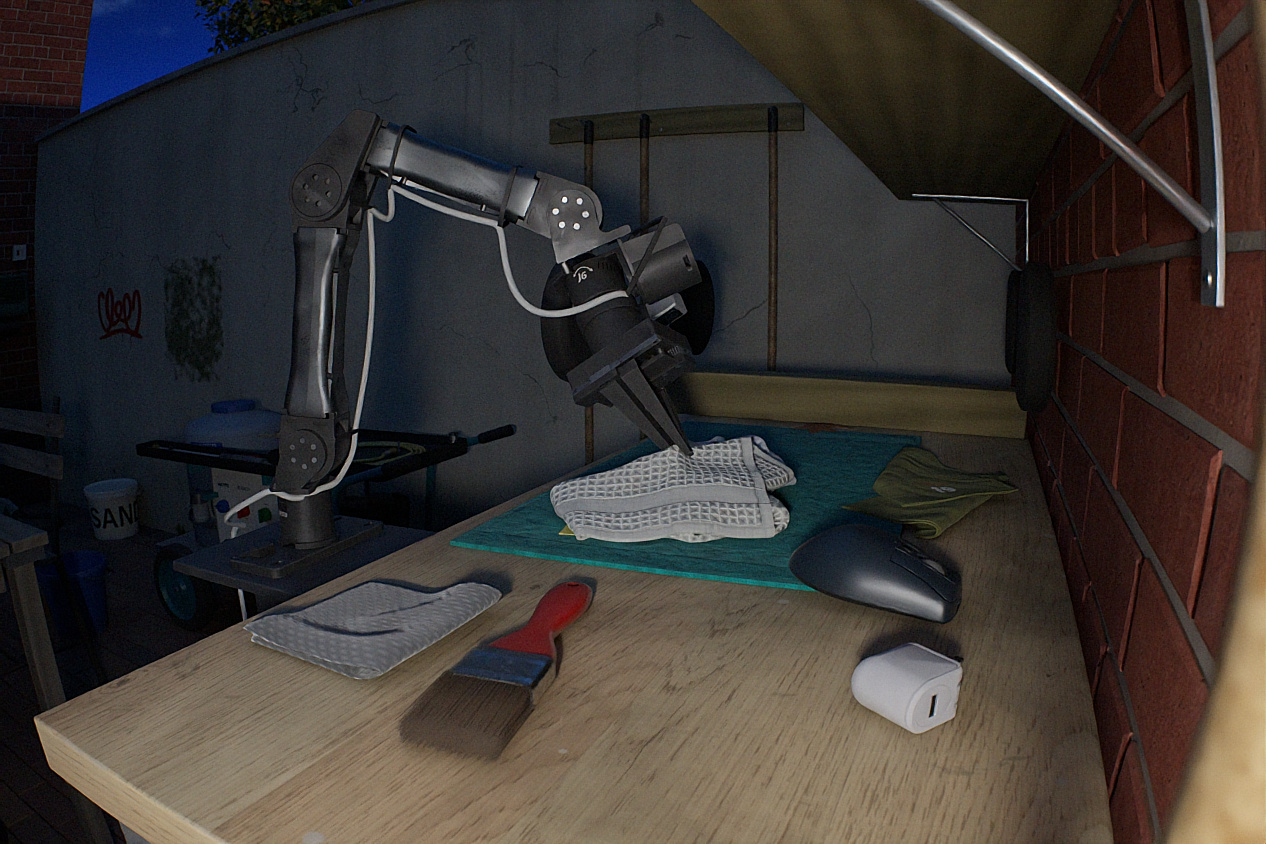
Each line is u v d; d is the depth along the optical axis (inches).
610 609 22.31
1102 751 15.31
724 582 24.33
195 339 126.55
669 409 31.47
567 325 38.79
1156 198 14.19
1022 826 12.09
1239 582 2.14
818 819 12.92
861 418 49.86
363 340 112.00
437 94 100.79
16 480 148.52
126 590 109.57
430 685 16.32
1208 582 9.88
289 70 109.67
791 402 51.33
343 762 14.30
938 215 81.45
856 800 13.40
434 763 14.55
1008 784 13.40
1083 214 25.77
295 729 15.31
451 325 105.95
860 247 85.25
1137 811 11.22
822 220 86.21
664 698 17.38
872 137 37.08
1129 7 15.25
